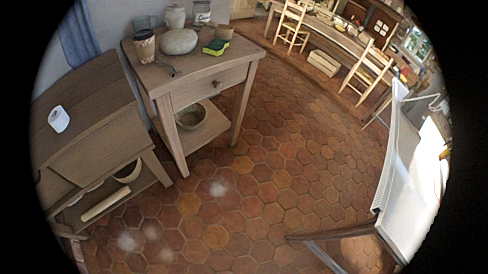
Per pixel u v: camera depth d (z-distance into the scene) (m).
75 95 0.358
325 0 3.025
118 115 0.370
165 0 0.602
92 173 0.420
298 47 2.719
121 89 0.402
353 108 1.933
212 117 1.161
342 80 2.339
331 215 1.066
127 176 0.761
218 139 1.302
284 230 0.974
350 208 1.114
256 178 1.169
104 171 0.466
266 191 1.122
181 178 1.073
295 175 1.231
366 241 0.945
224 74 0.626
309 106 1.734
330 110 1.778
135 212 0.866
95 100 0.363
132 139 0.490
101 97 0.373
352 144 1.535
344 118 1.754
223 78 0.641
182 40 0.497
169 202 0.962
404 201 0.359
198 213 0.965
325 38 2.251
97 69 0.443
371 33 2.629
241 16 3.159
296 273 0.793
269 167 1.235
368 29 2.898
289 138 1.426
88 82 0.399
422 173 0.458
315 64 2.342
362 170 1.360
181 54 0.534
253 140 1.352
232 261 0.816
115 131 0.411
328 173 1.283
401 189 0.387
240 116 0.993
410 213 0.330
